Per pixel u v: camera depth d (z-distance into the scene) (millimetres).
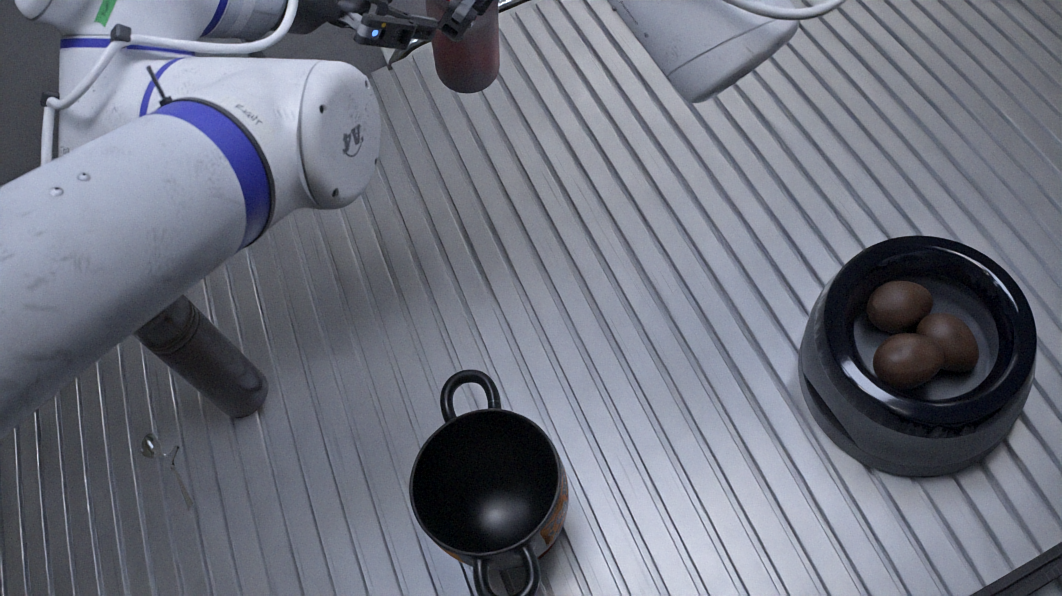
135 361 1194
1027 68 1163
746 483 938
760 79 1251
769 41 530
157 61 564
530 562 794
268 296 1207
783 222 1106
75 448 1135
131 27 555
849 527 890
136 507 1068
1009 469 883
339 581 968
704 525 925
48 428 1162
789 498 920
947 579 839
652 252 1121
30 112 2030
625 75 1298
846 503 904
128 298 391
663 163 1195
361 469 1039
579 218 1187
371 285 1181
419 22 757
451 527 918
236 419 1124
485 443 936
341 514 1012
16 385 333
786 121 1193
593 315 1089
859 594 851
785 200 1124
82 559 1043
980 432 822
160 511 1059
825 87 1224
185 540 1031
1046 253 1007
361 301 1170
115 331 392
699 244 1114
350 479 1034
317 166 521
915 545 876
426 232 1211
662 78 1280
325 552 1002
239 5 619
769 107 1212
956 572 841
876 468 911
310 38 2284
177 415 1134
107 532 1057
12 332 328
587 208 1179
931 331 875
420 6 2338
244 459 1090
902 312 896
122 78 558
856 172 1125
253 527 1024
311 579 975
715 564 899
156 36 567
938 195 1082
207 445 1097
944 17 1244
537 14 1429
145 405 1150
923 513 880
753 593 875
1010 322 853
